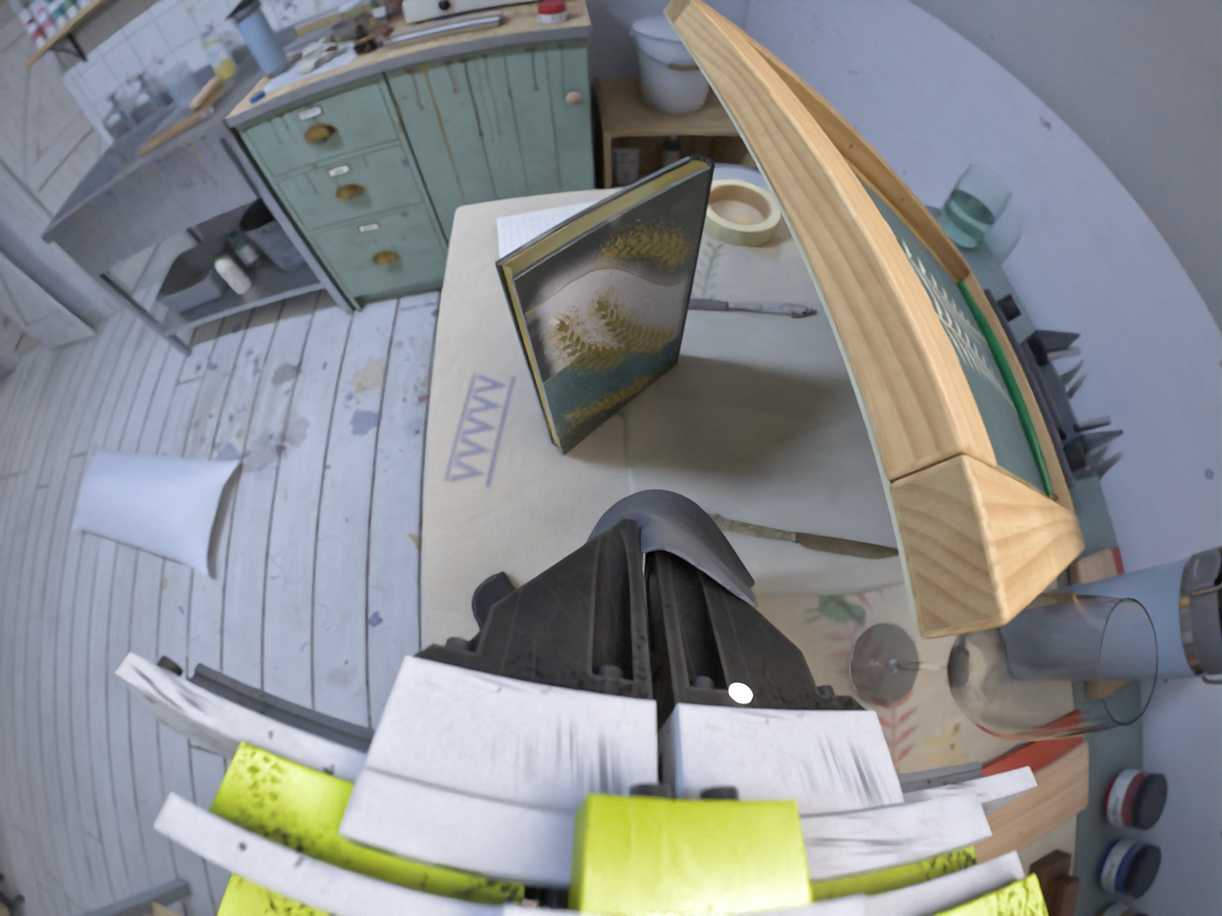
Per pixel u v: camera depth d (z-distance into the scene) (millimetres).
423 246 1337
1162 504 288
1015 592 70
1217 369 202
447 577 356
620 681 75
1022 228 446
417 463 1345
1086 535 349
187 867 823
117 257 955
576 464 389
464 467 390
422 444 1368
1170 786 199
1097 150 276
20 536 1254
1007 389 321
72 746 922
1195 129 117
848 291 101
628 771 59
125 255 964
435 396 417
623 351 325
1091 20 154
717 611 98
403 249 1332
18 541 1244
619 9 1073
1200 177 140
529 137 1027
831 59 763
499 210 511
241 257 1384
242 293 1401
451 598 350
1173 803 185
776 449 389
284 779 50
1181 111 121
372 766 51
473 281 467
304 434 1394
